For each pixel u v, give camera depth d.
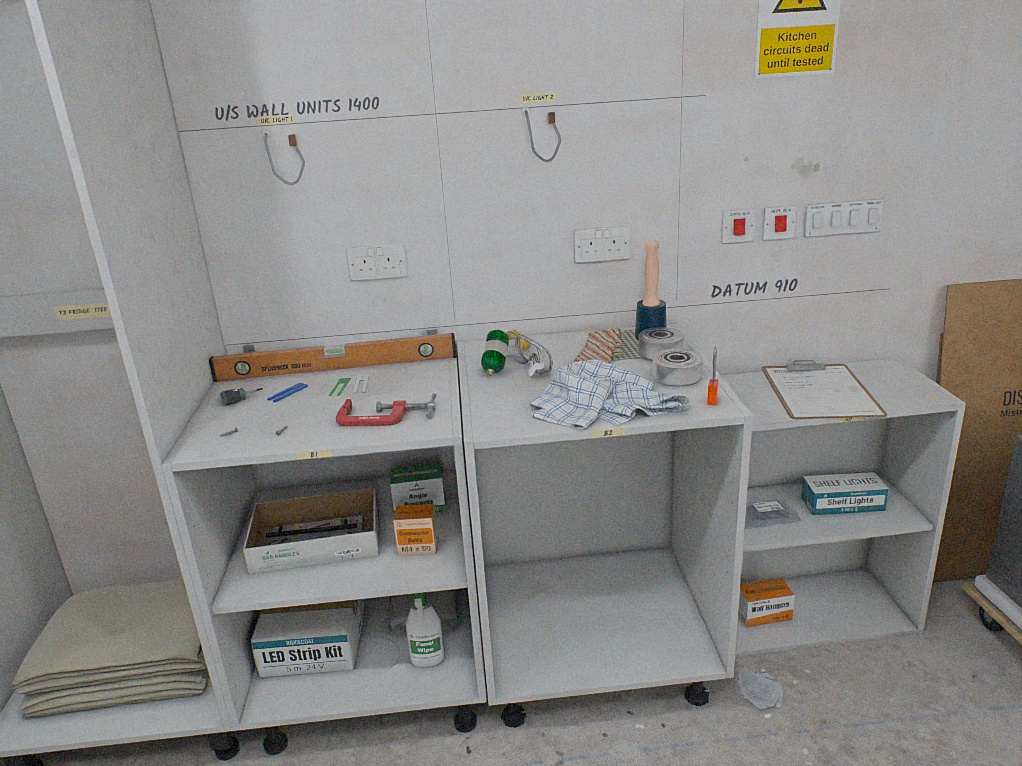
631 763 1.914
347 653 1.991
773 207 2.071
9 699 1.990
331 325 2.097
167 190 1.768
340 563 1.876
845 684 2.099
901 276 2.190
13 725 1.912
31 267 1.969
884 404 1.983
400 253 2.028
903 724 1.972
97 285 2.001
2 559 2.015
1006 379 2.274
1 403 2.070
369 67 1.860
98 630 1.996
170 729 1.874
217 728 1.875
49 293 1.943
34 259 1.962
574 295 2.126
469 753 1.966
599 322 2.163
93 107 1.430
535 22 1.854
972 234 2.161
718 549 1.922
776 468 2.317
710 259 2.121
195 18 1.787
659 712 2.049
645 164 2.007
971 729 1.947
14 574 2.061
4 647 1.991
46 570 2.213
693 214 2.068
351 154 1.933
